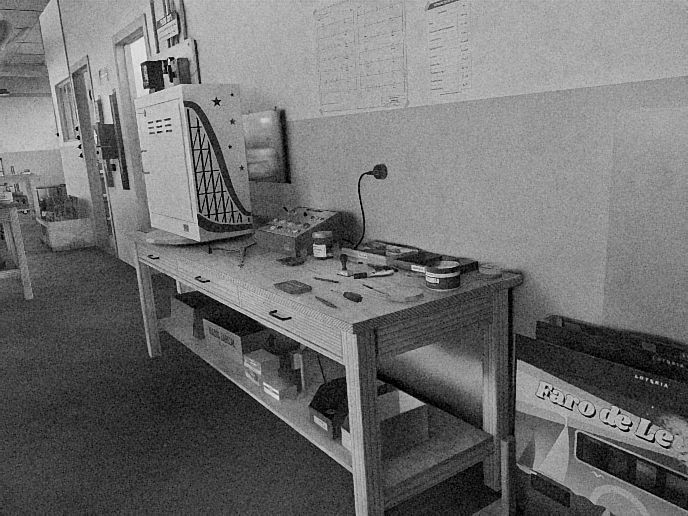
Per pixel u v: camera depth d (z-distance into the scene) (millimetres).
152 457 2237
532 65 1610
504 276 1750
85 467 2198
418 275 1791
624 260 1486
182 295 3227
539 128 1626
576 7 1474
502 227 1799
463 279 1748
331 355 1595
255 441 2304
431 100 1959
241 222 2611
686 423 1086
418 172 2075
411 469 1695
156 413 2602
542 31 1566
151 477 2102
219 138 2498
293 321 1751
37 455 2309
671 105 1325
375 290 1685
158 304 4387
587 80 1484
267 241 2398
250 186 3250
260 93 2960
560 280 1657
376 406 1533
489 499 1851
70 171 7850
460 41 1807
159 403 2701
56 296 4842
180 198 2629
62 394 2875
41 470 2198
